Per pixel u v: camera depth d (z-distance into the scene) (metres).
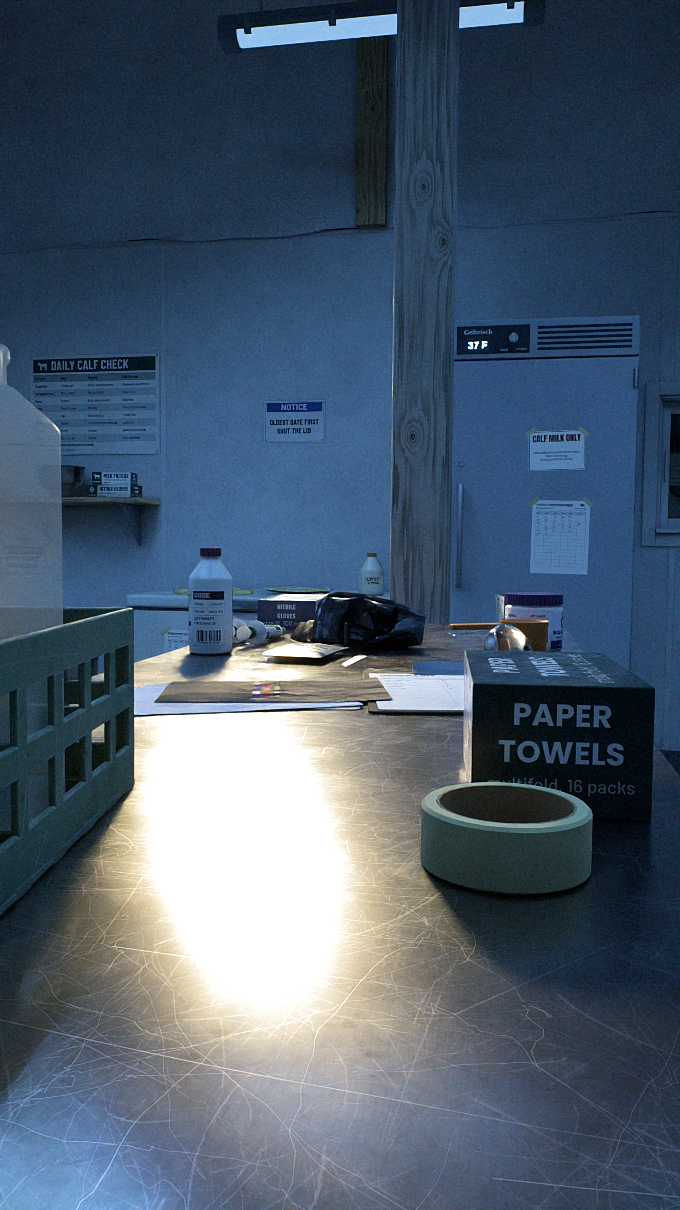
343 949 0.410
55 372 4.607
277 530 4.453
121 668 0.673
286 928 0.432
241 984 0.376
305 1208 0.250
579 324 3.417
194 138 4.358
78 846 0.546
